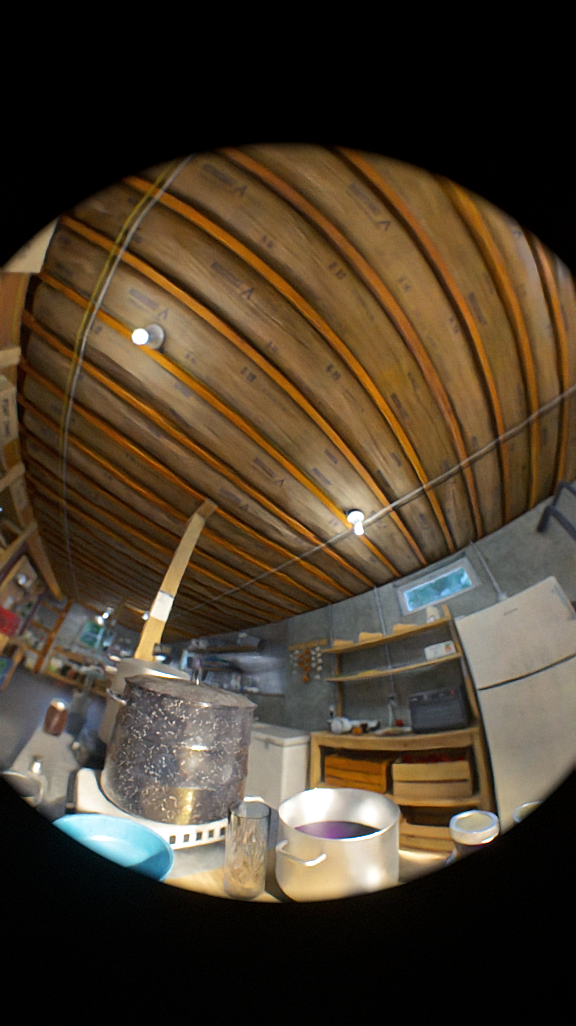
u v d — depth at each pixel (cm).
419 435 101.2
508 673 54.7
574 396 53.9
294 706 183.2
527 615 61.0
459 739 60.0
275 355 78.2
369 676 140.5
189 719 26.6
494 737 42.2
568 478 91.1
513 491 116.0
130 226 29.4
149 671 49.7
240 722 31.9
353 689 156.6
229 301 59.1
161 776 17.9
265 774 98.9
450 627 126.0
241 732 30.9
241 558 187.5
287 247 43.0
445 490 121.9
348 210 29.8
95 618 475.5
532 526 111.3
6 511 101.0
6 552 98.5
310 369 80.3
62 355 63.9
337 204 28.5
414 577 185.6
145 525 167.6
